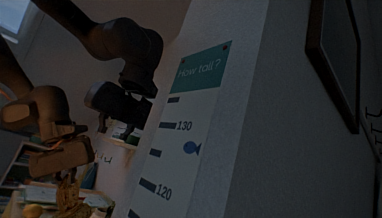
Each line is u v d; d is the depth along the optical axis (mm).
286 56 315
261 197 245
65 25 460
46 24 1303
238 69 265
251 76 243
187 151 268
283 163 293
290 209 304
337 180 520
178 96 345
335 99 502
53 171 575
